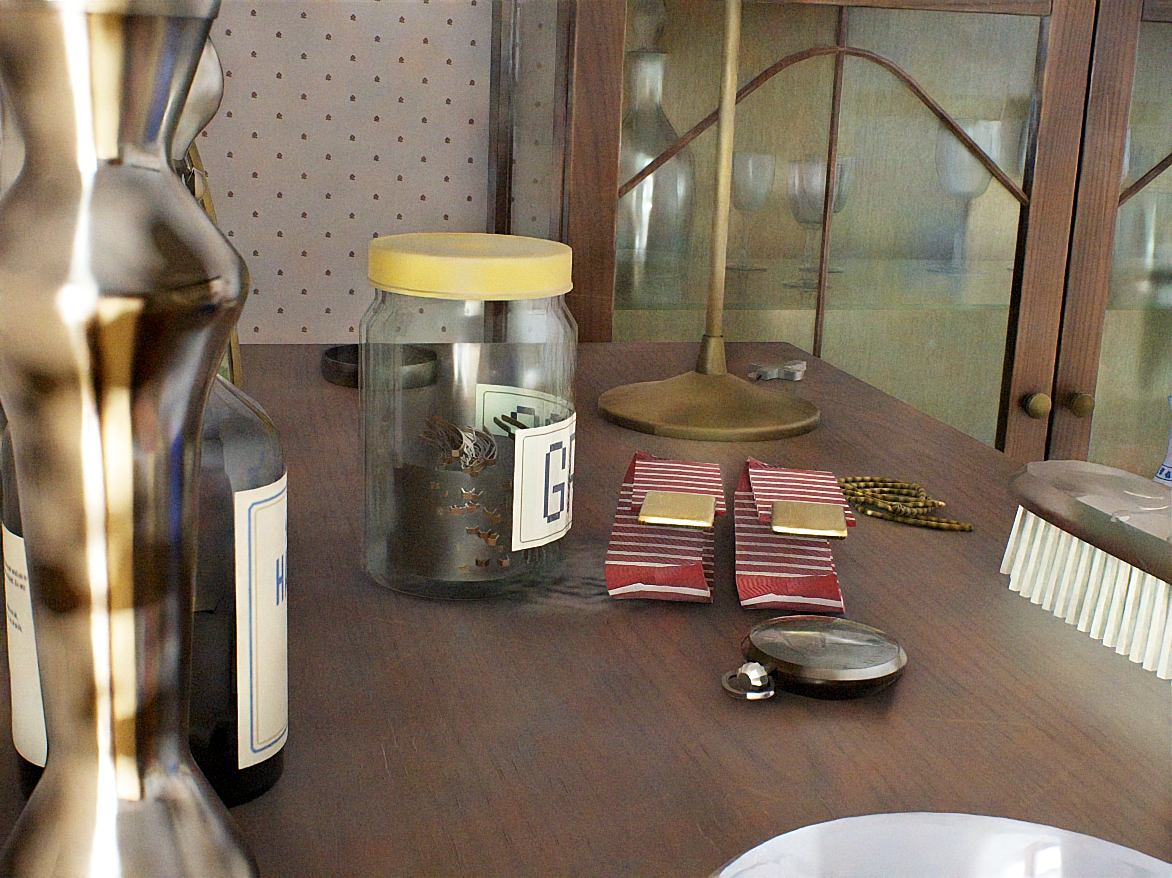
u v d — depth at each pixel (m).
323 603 0.503
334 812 0.368
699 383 0.768
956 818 0.377
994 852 0.362
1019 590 0.543
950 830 0.371
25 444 0.196
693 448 0.719
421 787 0.382
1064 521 0.512
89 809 0.206
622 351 0.943
